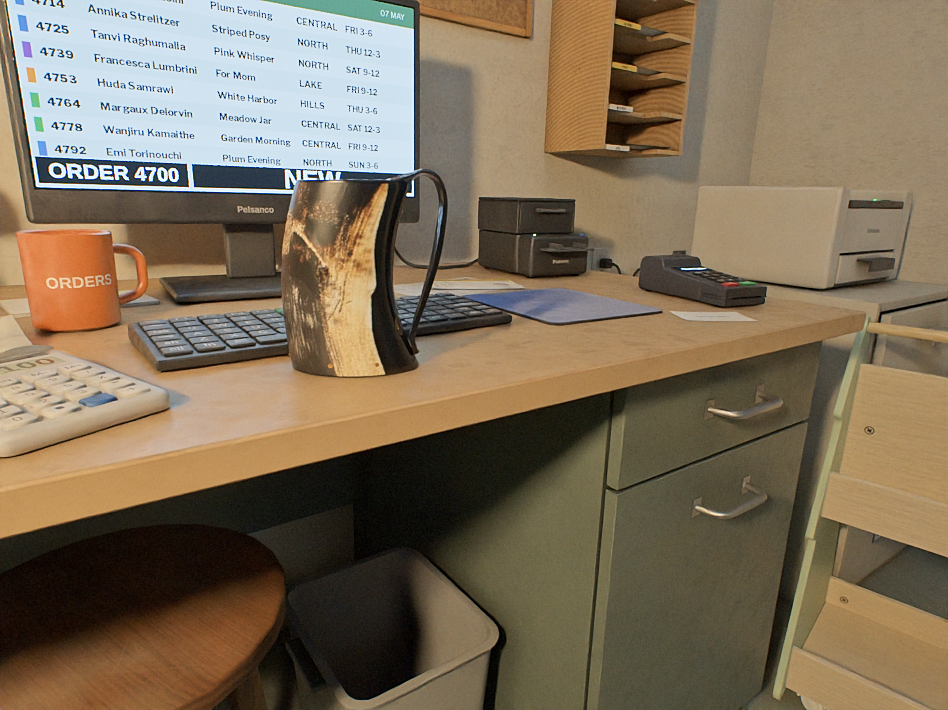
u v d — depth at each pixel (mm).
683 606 790
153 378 461
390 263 479
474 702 828
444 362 524
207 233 1003
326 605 949
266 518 1098
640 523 689
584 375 517
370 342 472
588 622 712
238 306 751
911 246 1550
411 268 1176
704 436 728
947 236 1487
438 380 473
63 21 681
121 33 711
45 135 695
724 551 823
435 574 950
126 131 735
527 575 799
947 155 1467
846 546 1280
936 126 1478
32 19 667
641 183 1592
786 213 1304
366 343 471
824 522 1067
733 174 1819
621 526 668
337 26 838
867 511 979
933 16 1457
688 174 1696
